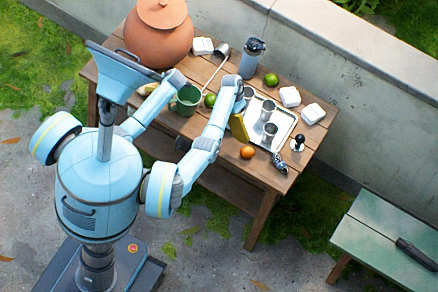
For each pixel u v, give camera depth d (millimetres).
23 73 4954
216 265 4546
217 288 4482
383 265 4207
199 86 4172
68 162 3133
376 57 4031
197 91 4033
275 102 4198
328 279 4555
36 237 4464
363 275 4655
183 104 3964
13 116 4802
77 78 4996
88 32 5053
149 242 4550
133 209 3292
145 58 4013
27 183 4609
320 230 4742
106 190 3103
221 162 4490
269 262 4604
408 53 4075
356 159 4624
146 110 3678
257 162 4009
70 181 3105
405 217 4363
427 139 4213
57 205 3298
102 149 3074
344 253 4277
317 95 4398
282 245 4667
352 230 4277
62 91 4933
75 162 3126
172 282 4458
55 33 5130
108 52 2740
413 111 4117
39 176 4641
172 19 3918
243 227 4684
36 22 5140
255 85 4230
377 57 4032
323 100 4251
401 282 4176
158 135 4511
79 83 4981
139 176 3183
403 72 4012
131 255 4236
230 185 4430
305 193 4848
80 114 4877
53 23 5165
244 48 4053
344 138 4544
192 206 4698
